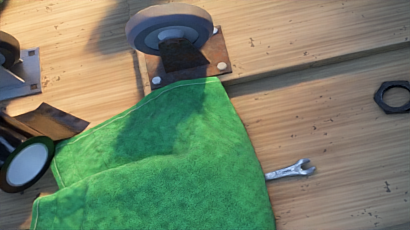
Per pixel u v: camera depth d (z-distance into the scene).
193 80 1.226
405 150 1.157
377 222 1.123
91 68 1.308
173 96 1.219
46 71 1.321
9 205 1.236
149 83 1.256
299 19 1.254
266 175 1.174
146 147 1.196
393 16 1.227
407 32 1.212
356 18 1.237
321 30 1.240
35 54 1.334
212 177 1.134
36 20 1.367
